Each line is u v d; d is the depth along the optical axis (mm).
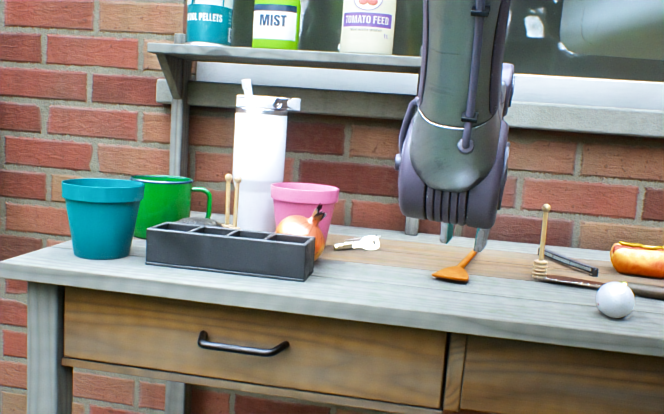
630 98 1280
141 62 1359
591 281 916
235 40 2591
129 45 1359
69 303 860
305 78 1385
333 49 2777
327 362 809
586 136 1227
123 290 802
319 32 2778
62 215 1431
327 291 796
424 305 765
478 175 522
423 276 913
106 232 866
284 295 768
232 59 1212
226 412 1420
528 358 768
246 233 898
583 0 411
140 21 1349
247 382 837
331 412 1379
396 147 1290
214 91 1303
